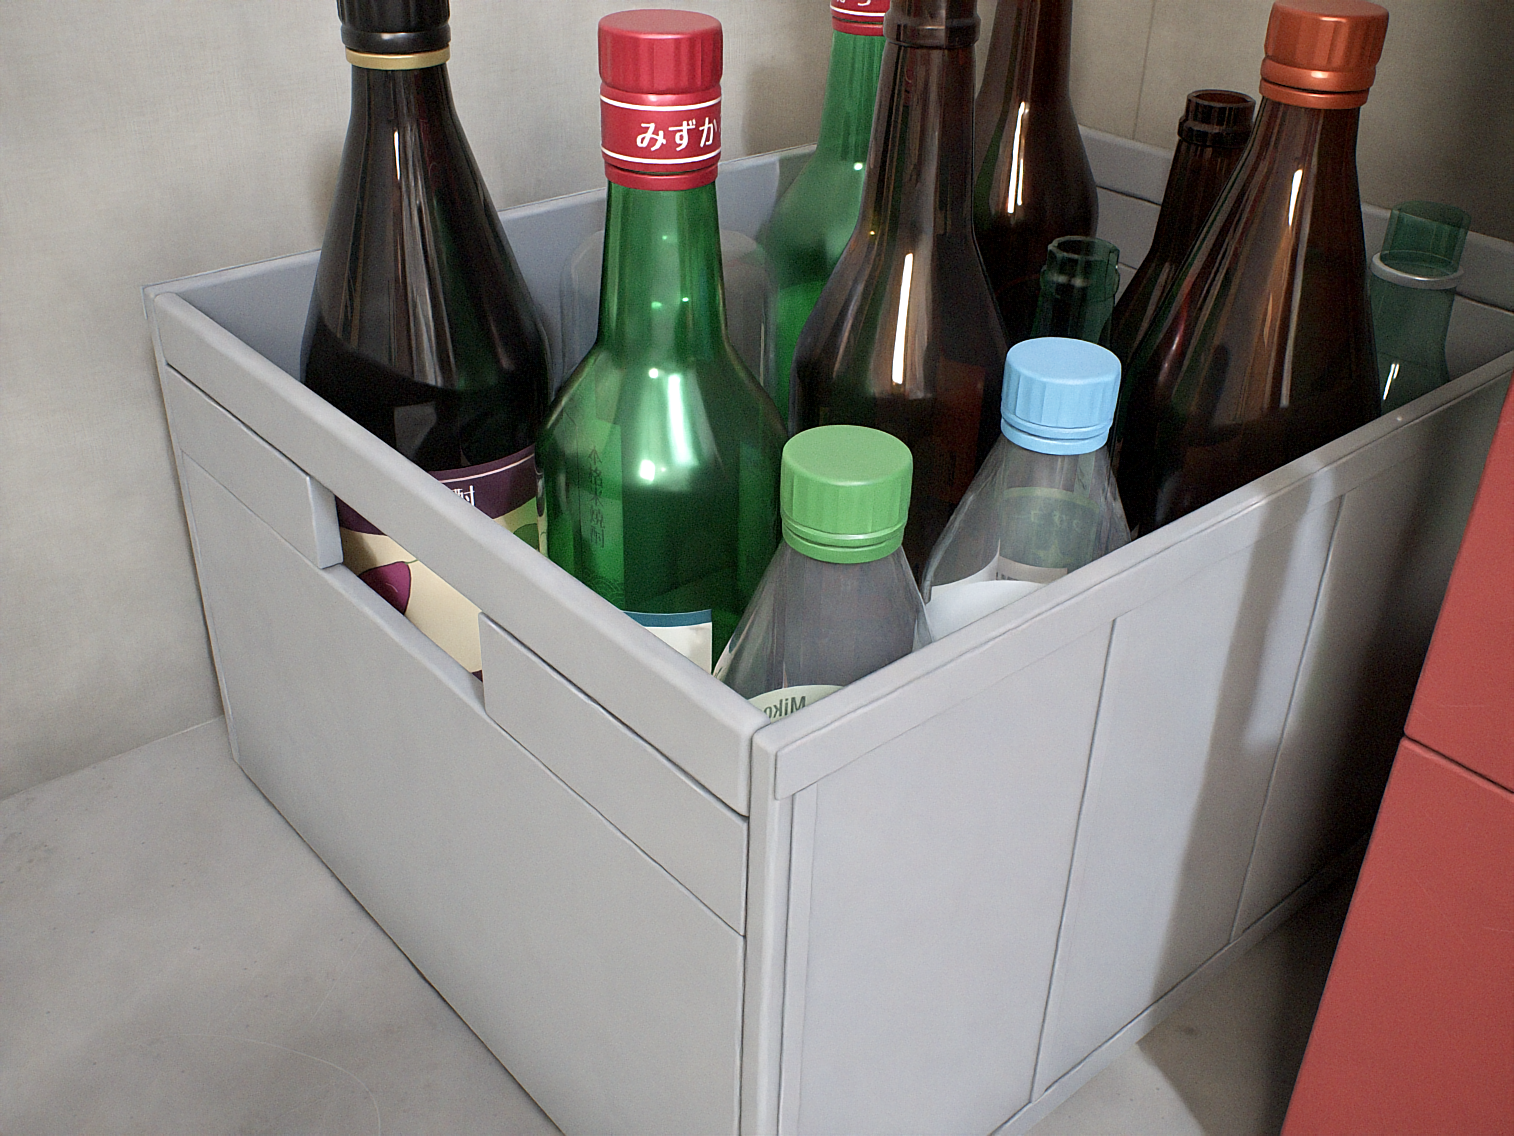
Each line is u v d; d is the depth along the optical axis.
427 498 0.369
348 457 0.397
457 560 0.366
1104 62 0.712
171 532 0.568
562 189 0.618
